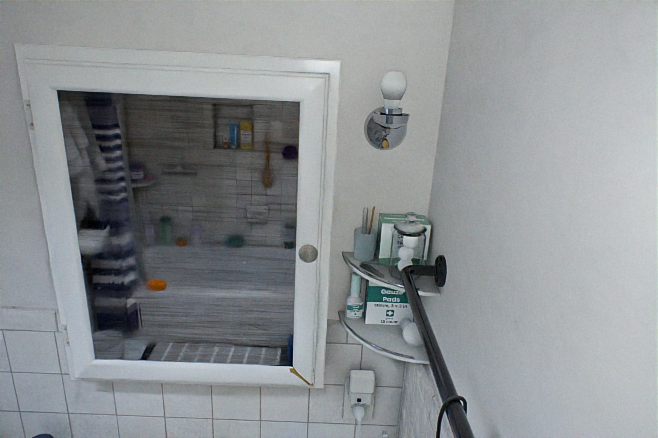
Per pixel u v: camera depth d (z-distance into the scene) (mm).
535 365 454
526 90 502
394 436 1106
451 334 734
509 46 554
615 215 342
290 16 808
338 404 1075
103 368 918
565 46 424
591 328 365
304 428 1099
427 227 872
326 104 754
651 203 305
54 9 804
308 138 767
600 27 371
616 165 343
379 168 898
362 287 983
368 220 933
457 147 747
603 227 356
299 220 817
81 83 734
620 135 340
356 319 969
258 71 736
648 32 316
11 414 1085
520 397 483
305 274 852
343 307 999
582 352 376
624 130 336
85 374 922
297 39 820
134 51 740
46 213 830
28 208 925
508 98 550
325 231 847
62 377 1051
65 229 818
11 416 1087
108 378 933
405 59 832
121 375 924
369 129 861
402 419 1052
